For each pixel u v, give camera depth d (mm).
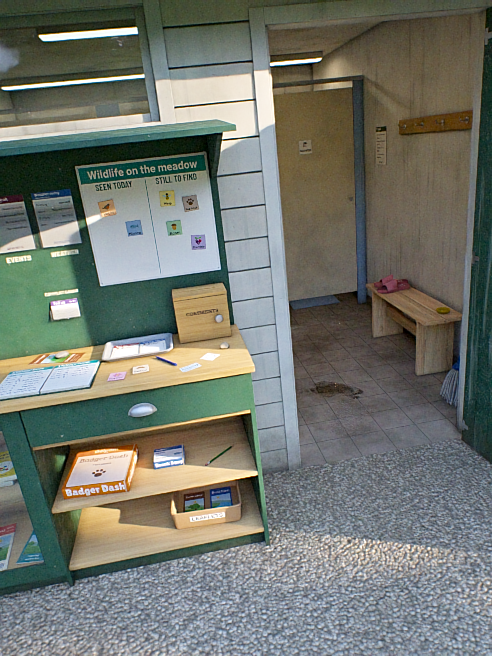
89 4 1772
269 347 2344
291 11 1881
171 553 2092
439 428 2810
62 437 1778
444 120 3118
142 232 2000
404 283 3901
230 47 1897
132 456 2092
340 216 4649
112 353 2018
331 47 4650
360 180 4562
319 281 4832
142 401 1782
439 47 3088
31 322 2057
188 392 1799
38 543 1915
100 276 2036
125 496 1929
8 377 1874
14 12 1745
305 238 4665
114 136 1470
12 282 1992
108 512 2283
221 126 1471
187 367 1824
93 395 1722
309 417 3063
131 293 2085
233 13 1859
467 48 2820
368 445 2728
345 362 3744
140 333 2149
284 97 4223
